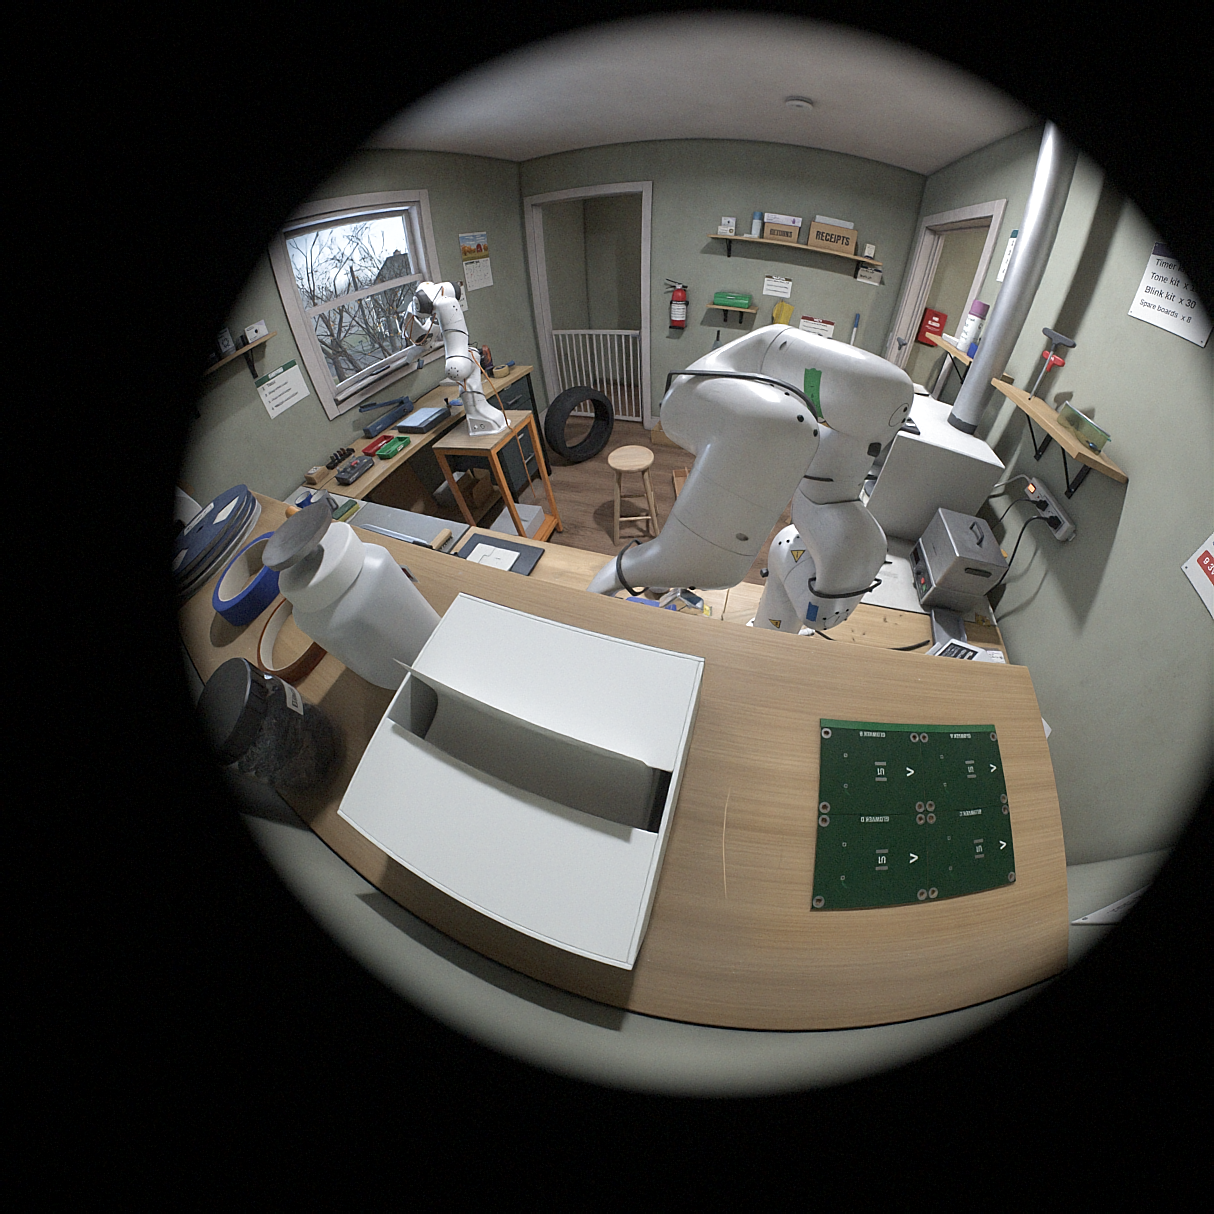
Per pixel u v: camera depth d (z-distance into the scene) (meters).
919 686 0.185
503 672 0.124
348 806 0.072
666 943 0.093
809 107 0.813
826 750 0.158
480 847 0.078
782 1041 0.059
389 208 0.893
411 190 0.931
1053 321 0.632
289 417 0.876
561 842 0.085
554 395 3.055
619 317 3.349
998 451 0.941
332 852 0.080
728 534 0.261
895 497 0.941
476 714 0.122
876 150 1.162
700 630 0.204
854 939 0.094
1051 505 0.660
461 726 0.121
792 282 2.070
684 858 0.121
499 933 0.083
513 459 2.074
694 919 0.102
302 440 0.979
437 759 0.095
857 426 0.291
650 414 3.064
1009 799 0.134
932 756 0.154
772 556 0.550
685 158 1.506
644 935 0.089
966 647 0.604
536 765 0.117
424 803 0.083
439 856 0.072
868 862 0.119
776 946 0.094
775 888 0.113
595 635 0.141
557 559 0.870
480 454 1.331
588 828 0.090
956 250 1.598
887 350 2.114
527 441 2.178
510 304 2.170
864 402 0.268
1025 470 0.803
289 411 0.867
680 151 1.470
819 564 0.411
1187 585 0.294
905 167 1.279
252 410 0.677
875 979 0.079
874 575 0.419
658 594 0.825
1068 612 0.588
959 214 1.022
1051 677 0.596
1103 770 0.374
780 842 0.128
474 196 1.349
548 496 1.941
